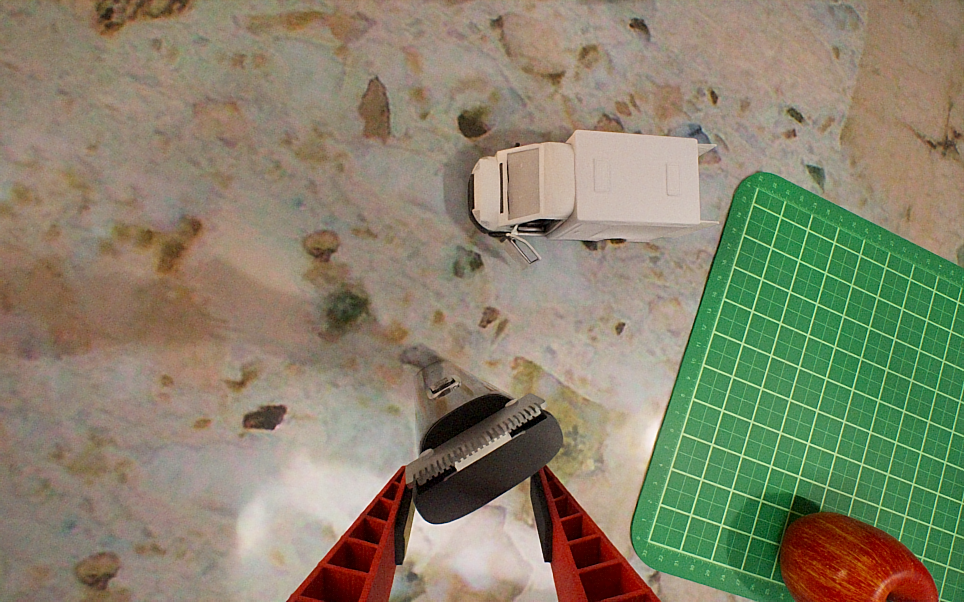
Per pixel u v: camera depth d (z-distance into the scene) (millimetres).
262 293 275
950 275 375
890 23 378
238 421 269
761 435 334
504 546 295
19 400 248
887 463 354
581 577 95
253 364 272
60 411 252
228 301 271
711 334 330
